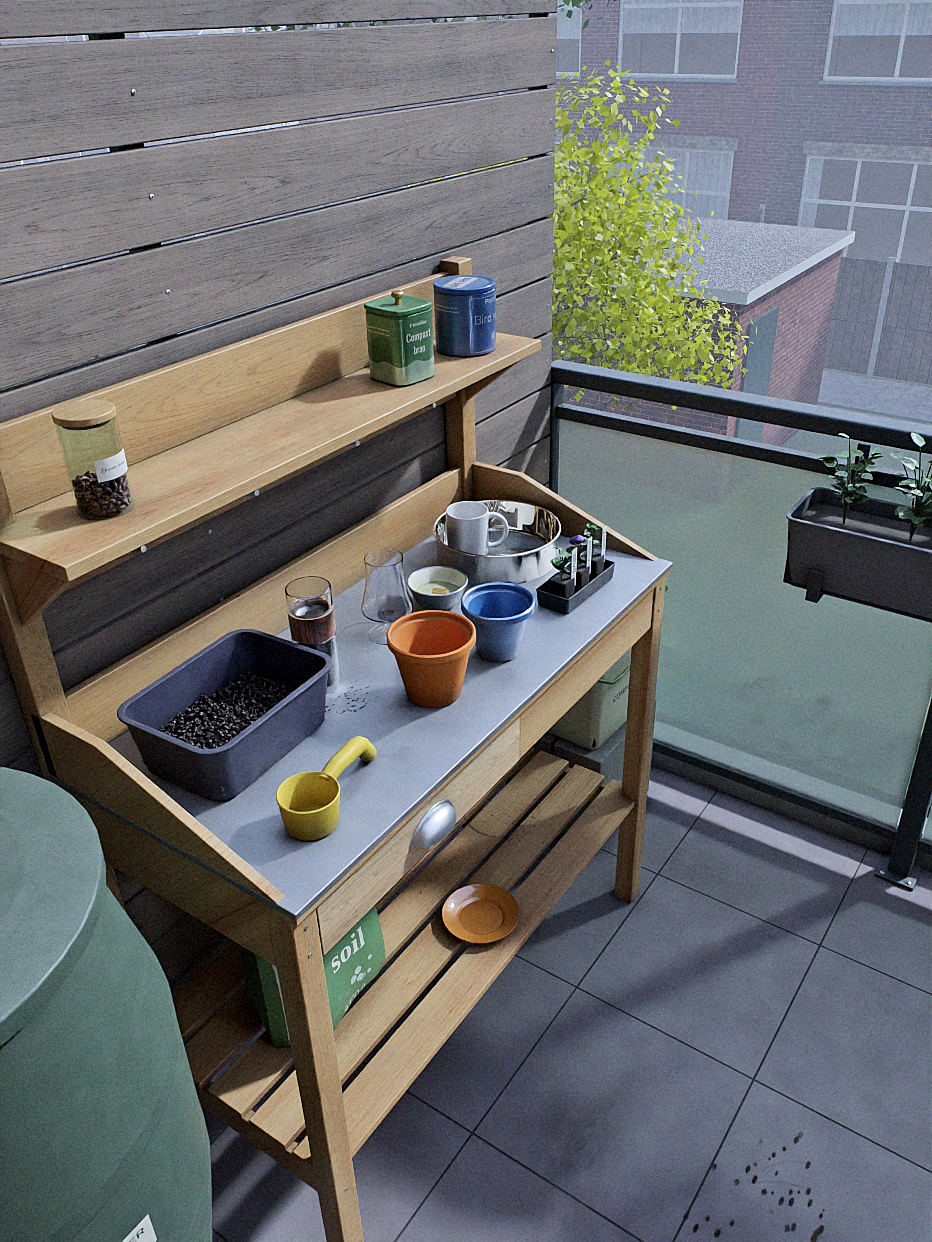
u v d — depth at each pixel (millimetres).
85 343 1345
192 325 1482
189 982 1858
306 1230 1785
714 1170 1860
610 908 2400
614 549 2012
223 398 1536
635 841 2306
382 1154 1900
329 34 1543
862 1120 1936
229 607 1653
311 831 1319
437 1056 2074
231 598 1662
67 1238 976
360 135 1656
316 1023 1360
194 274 1460
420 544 2054
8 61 1161
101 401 1261
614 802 2247
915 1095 1977
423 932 1946
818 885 2447
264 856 1311
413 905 2004
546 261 2233
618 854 2356
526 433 2371
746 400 2152
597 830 2173
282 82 1494
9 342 1257
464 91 1842
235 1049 1740
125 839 1412
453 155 1867
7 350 1258
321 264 1665
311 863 1299
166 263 1415
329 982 1686
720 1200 1814
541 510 2035
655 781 2783
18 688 1392
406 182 1781
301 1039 1374
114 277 1353
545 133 2092
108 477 1255
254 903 1275
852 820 2481
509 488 2095
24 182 1216
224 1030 1770
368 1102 1648
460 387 1734
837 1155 1879
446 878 2064
